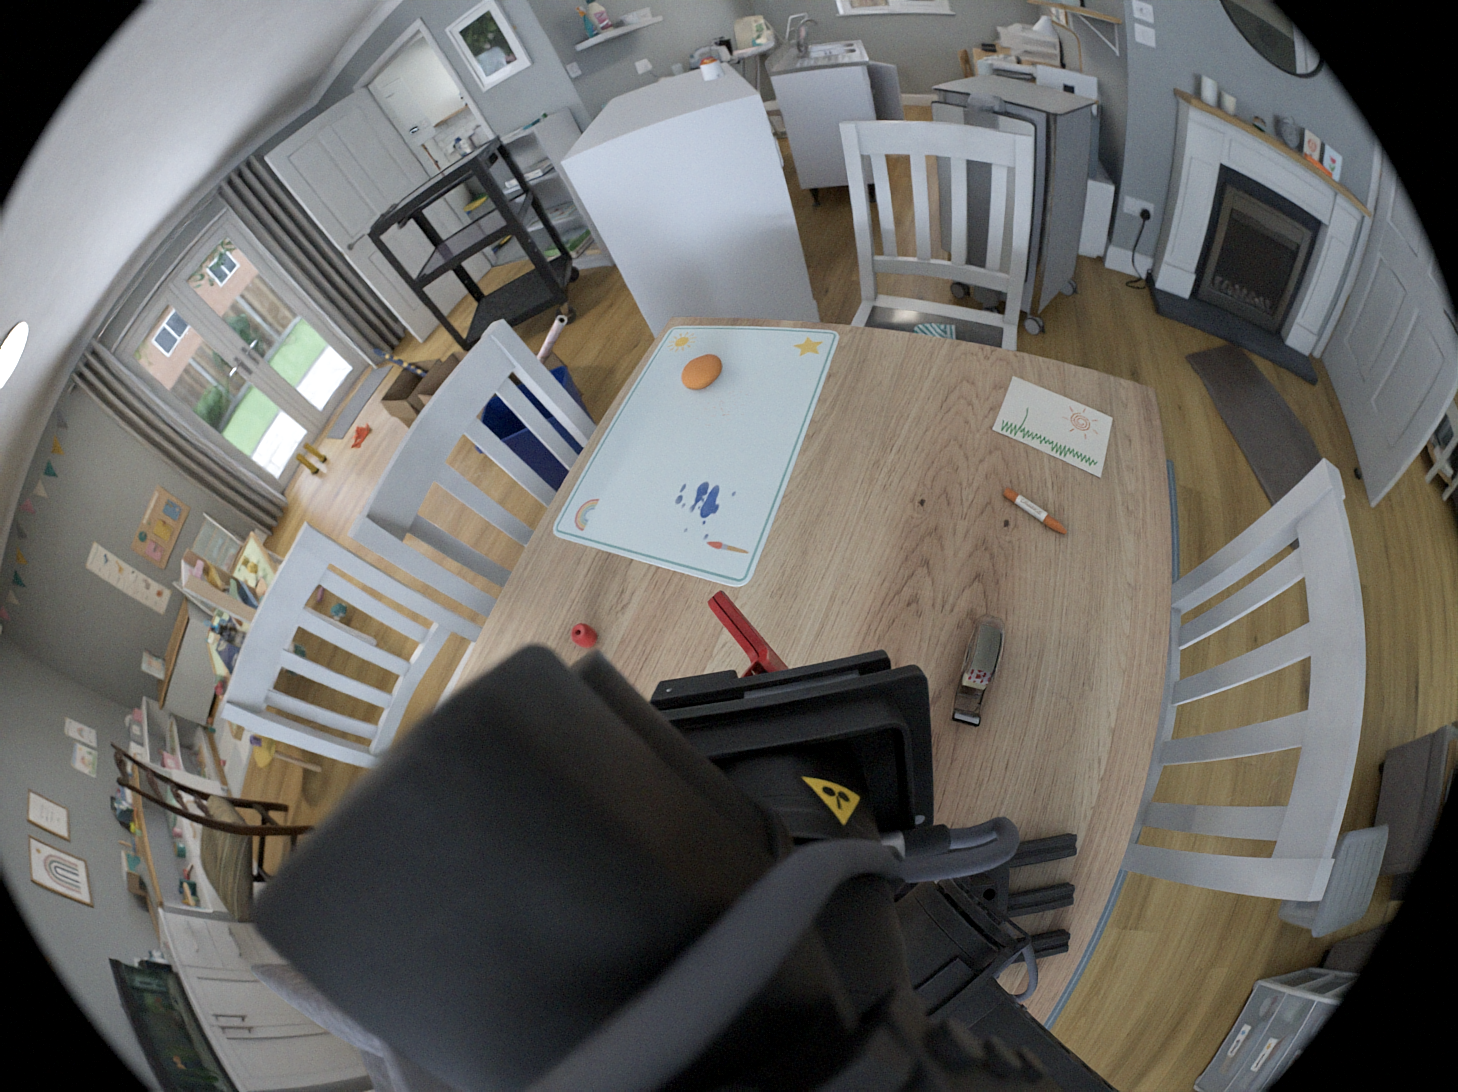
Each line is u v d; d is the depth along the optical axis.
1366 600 0.471
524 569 0.636
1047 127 0.759
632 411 0.710
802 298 1.328
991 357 0.557
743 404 0.645
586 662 0.070
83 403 1.081
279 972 0.463
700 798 0.060
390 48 1.398
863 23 2.365
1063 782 0.324
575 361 2.165
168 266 1.409
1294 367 0.865
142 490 1.731
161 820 1.180
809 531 0.528
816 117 1.750
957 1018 0.136
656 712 0.077
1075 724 0.344
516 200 2.044
